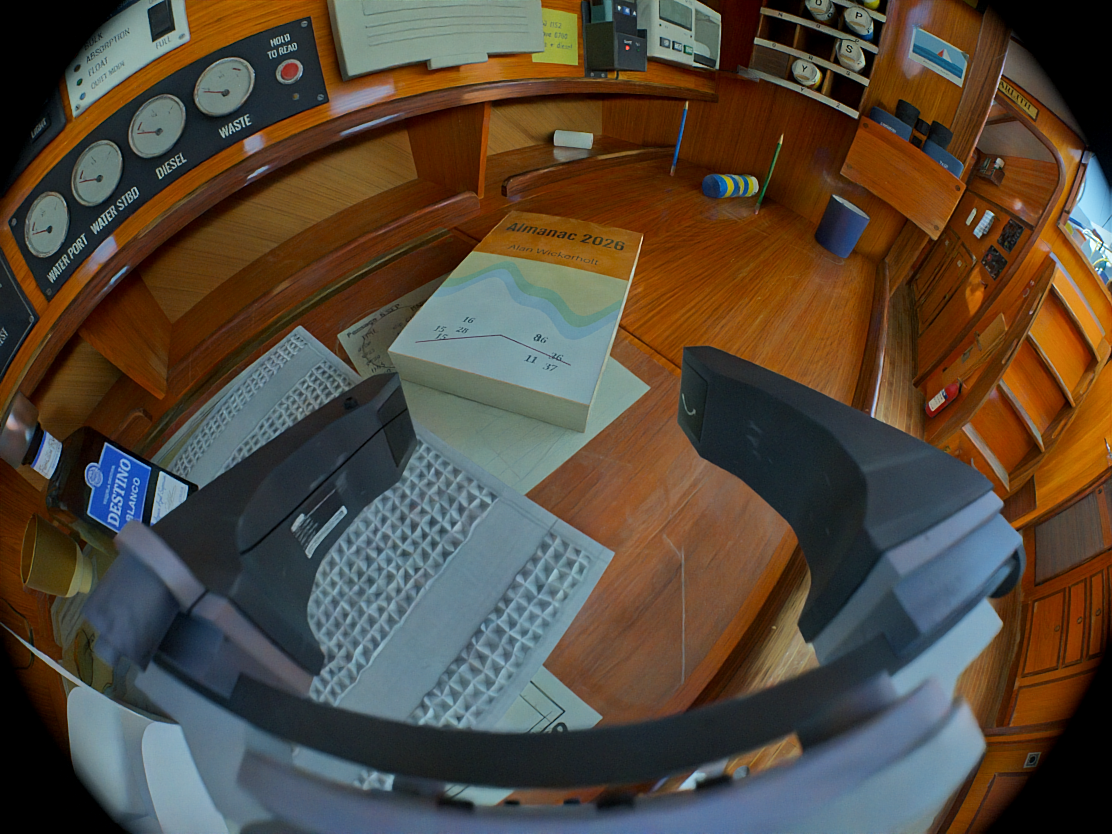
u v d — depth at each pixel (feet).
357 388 0.288
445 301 0.840
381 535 0.616
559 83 0.935
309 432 0.219
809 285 1.208
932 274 5.395
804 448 0.195
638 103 1.974
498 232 1.042
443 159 1.422
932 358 4.235
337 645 0.486
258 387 0.805
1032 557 2.053
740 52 1.196
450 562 0.599
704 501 0.695
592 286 0.884
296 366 0.848
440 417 0.789
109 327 0.498
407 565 0.589
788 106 1.279
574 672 0.512
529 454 0.746
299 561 0.185
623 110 2.101
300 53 0.389
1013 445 2.417
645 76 1.162
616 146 2.141
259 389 0.801
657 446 0.766
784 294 1.140
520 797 0.367
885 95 0.763
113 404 0.764
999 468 2.610
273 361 0.860
